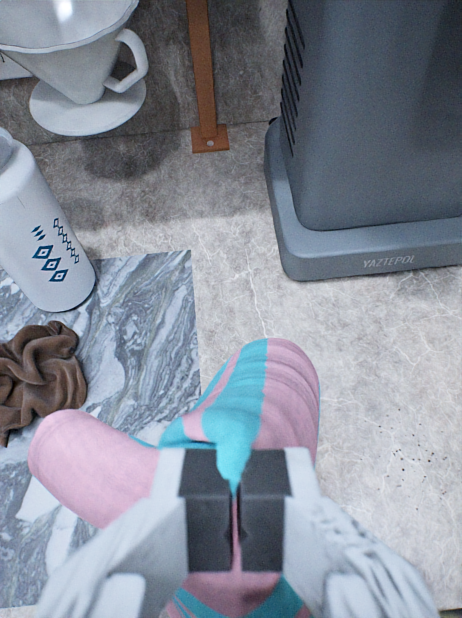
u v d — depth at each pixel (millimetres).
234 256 466
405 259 421
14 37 363
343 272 430
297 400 174
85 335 428
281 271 455
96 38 316
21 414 374
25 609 326
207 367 409
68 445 131
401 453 368
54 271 385
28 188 318
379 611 60
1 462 375
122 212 500
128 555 70
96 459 122
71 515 354
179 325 429
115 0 367
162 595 80
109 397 398
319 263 412
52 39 388
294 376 210
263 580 112
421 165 353
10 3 363
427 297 435
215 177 519
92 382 405
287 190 440
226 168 525
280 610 120
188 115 541
